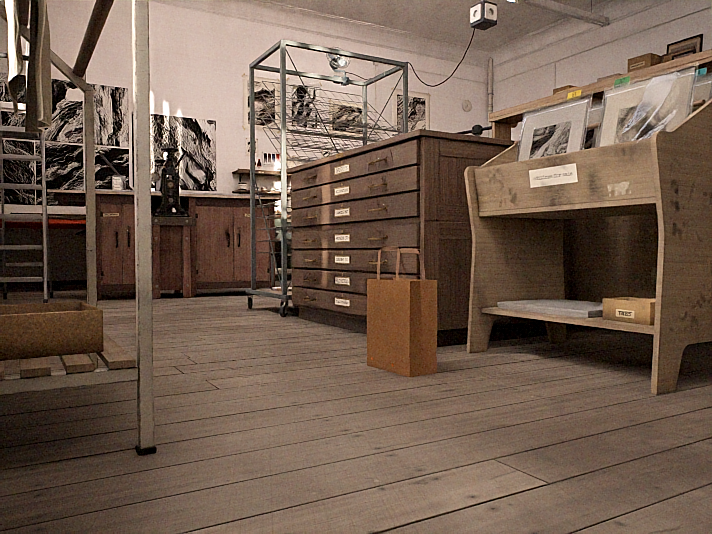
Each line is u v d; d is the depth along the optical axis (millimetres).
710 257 1776
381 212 2661
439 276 2468
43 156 4533
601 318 1982
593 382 1820
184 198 5361
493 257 2386
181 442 1263
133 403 1588
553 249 2559
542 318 2086
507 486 1019
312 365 2108
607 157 1809
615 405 1549
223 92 8190
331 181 3073
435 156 2439
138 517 906
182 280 5221
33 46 1625
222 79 8179
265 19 8442
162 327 3173
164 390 1733
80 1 7270
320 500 969
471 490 1003
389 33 9384
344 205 2956
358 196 2835
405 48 9657
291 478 1059
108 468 1113
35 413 1494
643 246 2623
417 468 1105
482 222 2353
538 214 2218
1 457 1174
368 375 1933
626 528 864
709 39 7300
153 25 7706
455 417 1443
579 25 8900
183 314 3830
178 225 5155
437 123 10052
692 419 1420
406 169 2488
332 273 3079
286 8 8437
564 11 7163
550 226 2546
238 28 8277
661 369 1666
